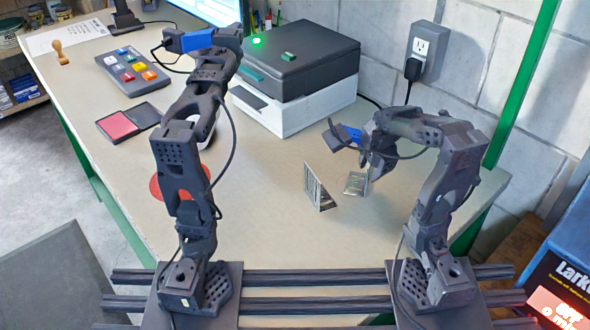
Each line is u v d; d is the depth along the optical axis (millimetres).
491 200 748
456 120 467
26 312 1493
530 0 612
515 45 668
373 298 556
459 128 444
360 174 778
